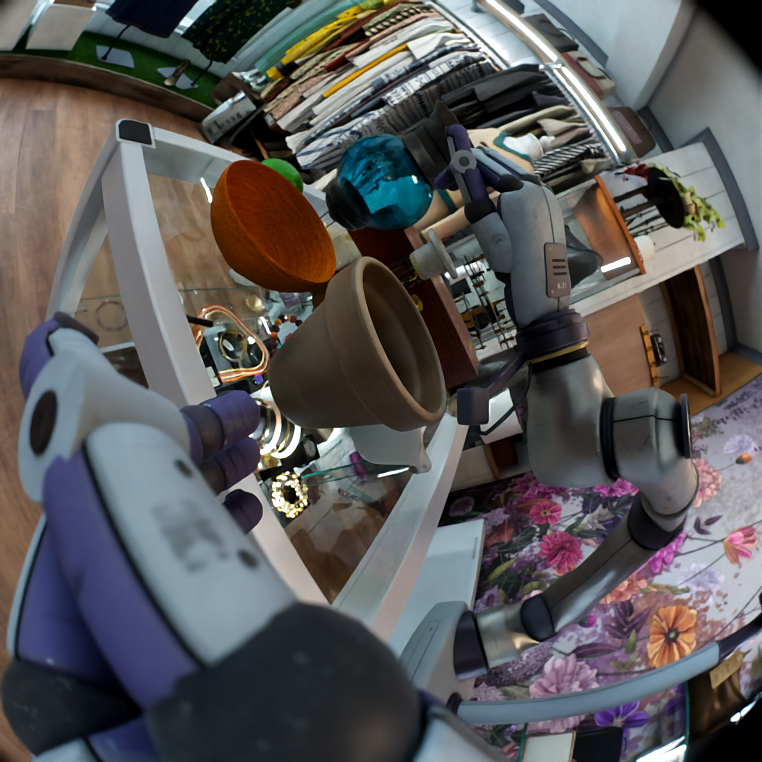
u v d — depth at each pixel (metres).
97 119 0.908
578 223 1.082
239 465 0.098
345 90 1.236
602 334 1.181
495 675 0.635
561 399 0.191
